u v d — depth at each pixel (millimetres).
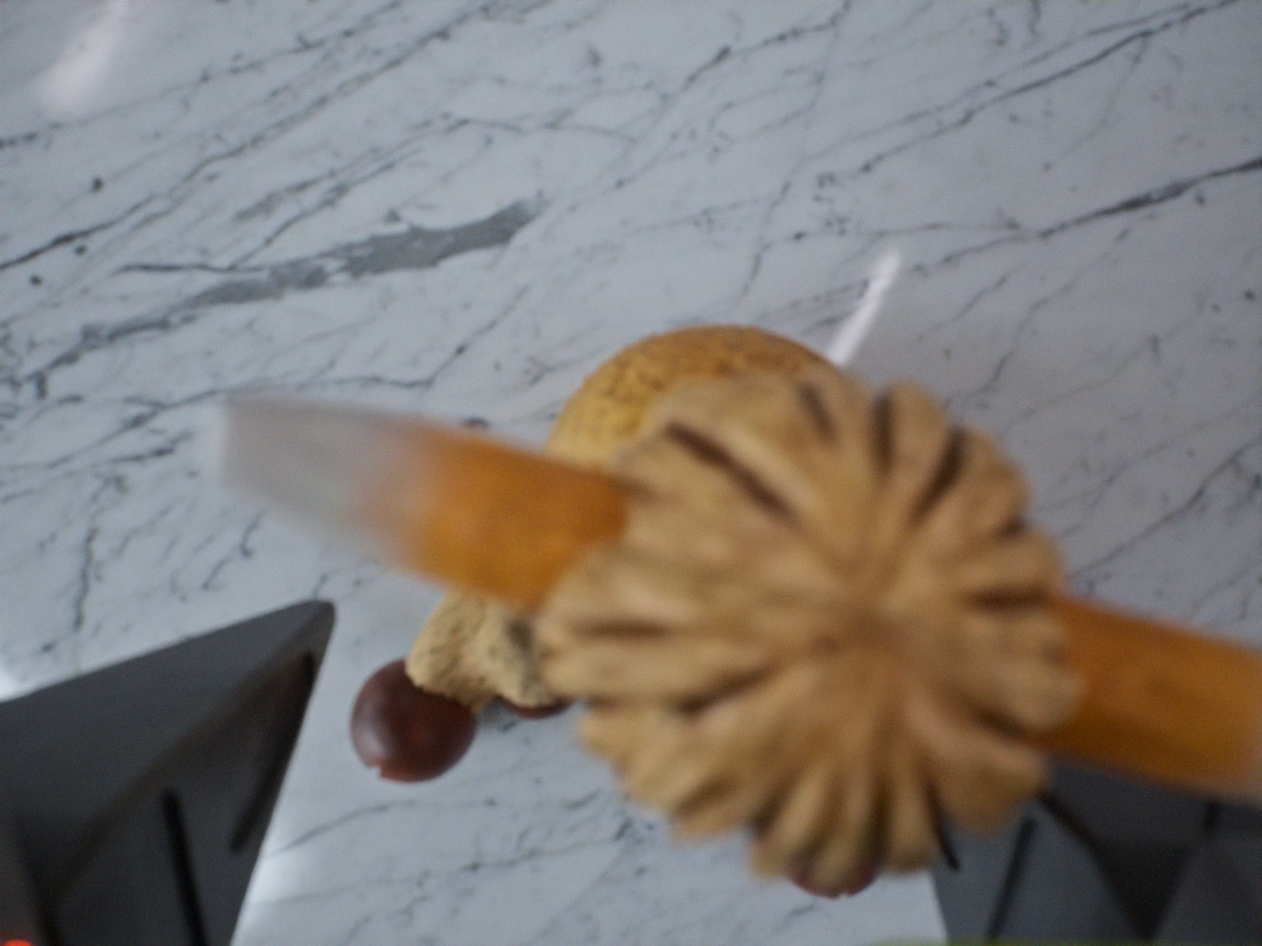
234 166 133
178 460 133
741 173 134
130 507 133
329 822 134
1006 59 134
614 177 134
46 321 133
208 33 133
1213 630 136
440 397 134
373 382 134
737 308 134
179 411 133
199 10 133
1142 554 136
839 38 134
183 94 133
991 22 134
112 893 63
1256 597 136
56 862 58
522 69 133
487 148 133
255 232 133
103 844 61
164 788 70
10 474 133
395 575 134
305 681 106
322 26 133
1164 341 135
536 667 108
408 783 122
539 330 134
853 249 134
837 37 134
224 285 133
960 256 135
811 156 134
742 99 134
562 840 135
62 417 133
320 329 133
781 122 134
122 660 91
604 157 134
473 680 120
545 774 135
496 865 135
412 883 135
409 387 134
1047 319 135
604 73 134
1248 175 135
